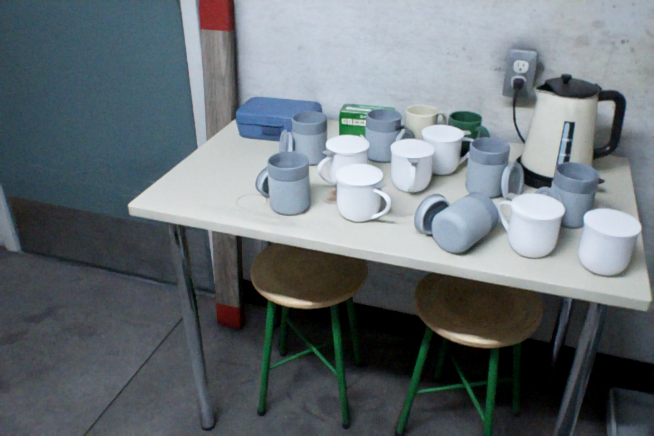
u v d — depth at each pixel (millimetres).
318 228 1244
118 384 1877
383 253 1170
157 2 1756
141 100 1942
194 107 1874
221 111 1780
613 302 1063
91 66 1941
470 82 1576
